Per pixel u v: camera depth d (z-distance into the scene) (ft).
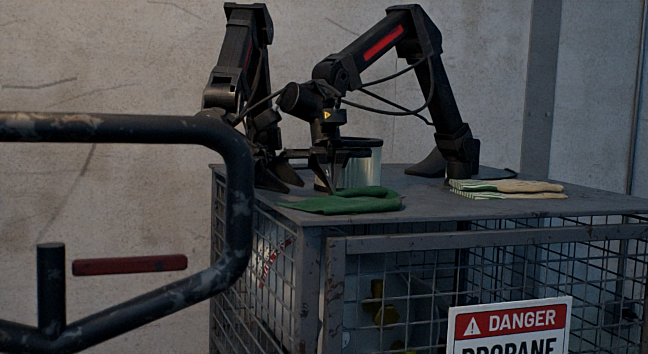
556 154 7.747
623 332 8.507
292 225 5.711
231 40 4.422
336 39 6.567
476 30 7.139
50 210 5.799
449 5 6.980
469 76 7.181
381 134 6.882
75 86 5.744
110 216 5.991
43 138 1.883
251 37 4.525
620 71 7.939
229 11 4.618
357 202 3.939
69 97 5.738
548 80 7.541
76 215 5.883
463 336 4.056
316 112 4.206
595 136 7.927
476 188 4.714
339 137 4.204
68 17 5.654
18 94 5.589
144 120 1.976
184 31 6.021
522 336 4.225
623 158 8.132
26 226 5.744
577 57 7.679
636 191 8.279
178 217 6.218
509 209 4.211
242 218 2.116
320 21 6.482
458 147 5.040
